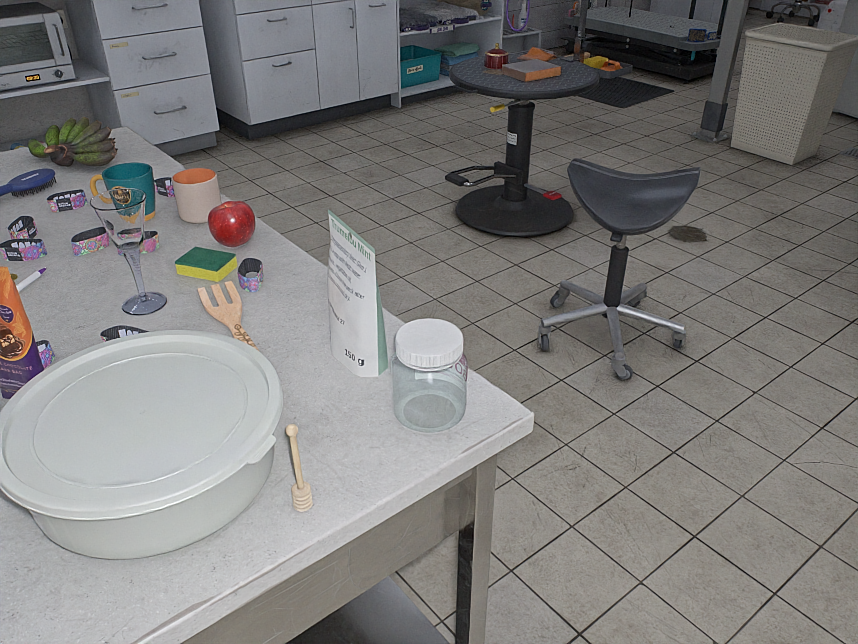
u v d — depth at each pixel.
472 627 1.114
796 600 1.599
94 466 0.697
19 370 0.868
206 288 1.149
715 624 1.550
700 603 1.593
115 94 3.492
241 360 0.840
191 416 0.758
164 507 0.655
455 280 2.768
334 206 3.330
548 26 5.764
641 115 4.445
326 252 2.956
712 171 3.687
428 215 3.250
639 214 2.048
